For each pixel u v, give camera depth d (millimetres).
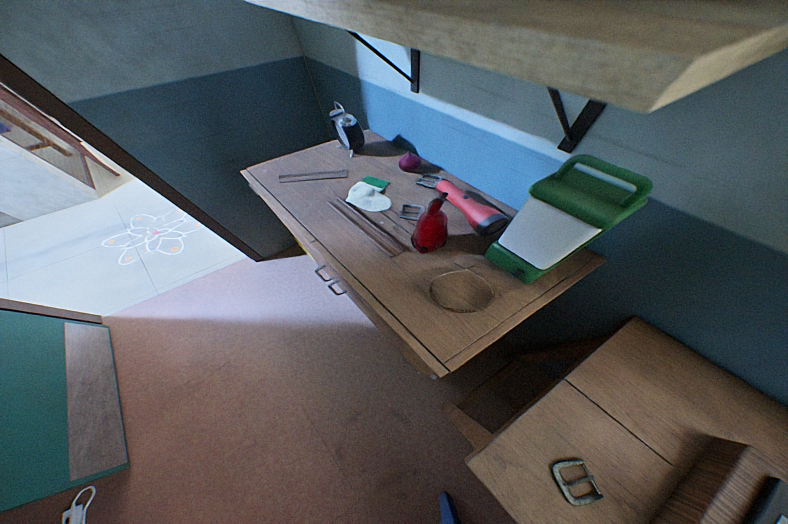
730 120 269
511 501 358
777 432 398
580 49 144
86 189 1814
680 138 306
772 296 342
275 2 330
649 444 393
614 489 363
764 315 364
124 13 566
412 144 703
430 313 422
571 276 459
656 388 438
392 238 523
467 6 198
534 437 401
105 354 1135
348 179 646
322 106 953
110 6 550
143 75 656
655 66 128
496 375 951
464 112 507
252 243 1345
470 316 417
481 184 609
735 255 342
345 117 602
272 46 747
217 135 855
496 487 367
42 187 1648
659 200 364
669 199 354
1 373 804
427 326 408
